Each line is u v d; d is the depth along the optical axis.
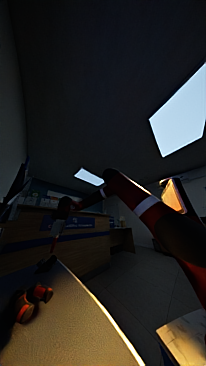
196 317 0.420
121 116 1.412
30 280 0.390
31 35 0.999
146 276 1.442
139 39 0.994
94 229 1.608
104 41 0.987
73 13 0.923
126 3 0.905
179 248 0.231
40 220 1.066
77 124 1.500
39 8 0.927
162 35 0.999
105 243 1.712
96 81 1.141
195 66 1.155
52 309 0.260
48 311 0.258
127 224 3.914
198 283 0.332
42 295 0.280
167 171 2.808
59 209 0.544
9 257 0.865
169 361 0.324
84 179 3.101
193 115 1.485
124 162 2.343
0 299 0.330
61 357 0.189
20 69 1.136
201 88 1.267
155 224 0.261
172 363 0.318
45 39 1.000
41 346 0.205
